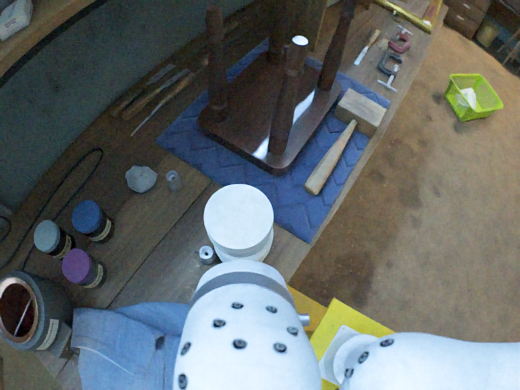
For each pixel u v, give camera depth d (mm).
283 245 636
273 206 662
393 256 1533
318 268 1488
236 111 711
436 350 127
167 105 760
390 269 1504
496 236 1621
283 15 632
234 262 249
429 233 1598
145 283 584
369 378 128
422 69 2174
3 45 258
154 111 739
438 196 1699
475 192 1738
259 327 141
